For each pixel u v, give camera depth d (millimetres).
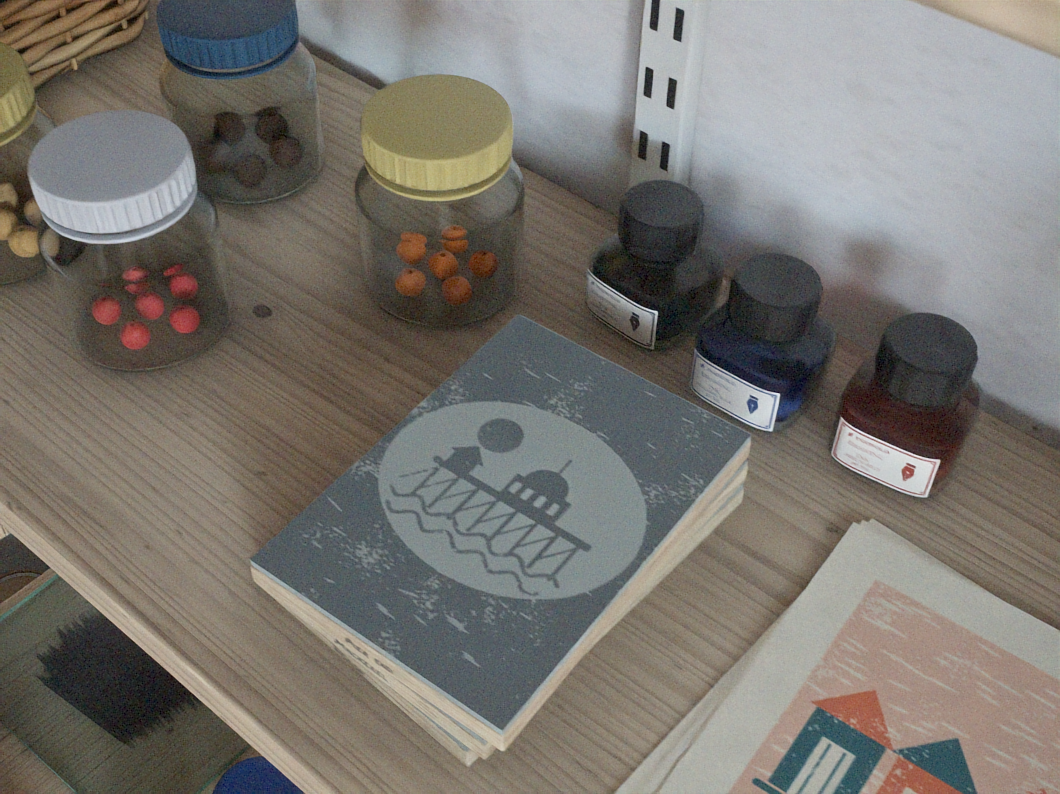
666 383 540
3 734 1008
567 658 412
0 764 991
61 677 1035
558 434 471
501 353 499
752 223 579
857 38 491
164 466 507
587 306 562
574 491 454
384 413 527
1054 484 506
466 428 473
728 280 584
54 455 510
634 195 531
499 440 469
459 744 417
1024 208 484
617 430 473
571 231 606
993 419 529
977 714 435
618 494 453
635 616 463
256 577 437
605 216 614
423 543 438
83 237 492
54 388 534
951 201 504
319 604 421
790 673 445
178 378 539
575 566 432
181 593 467
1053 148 463
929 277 531
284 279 581
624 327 549
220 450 513
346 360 547
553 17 589
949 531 490
